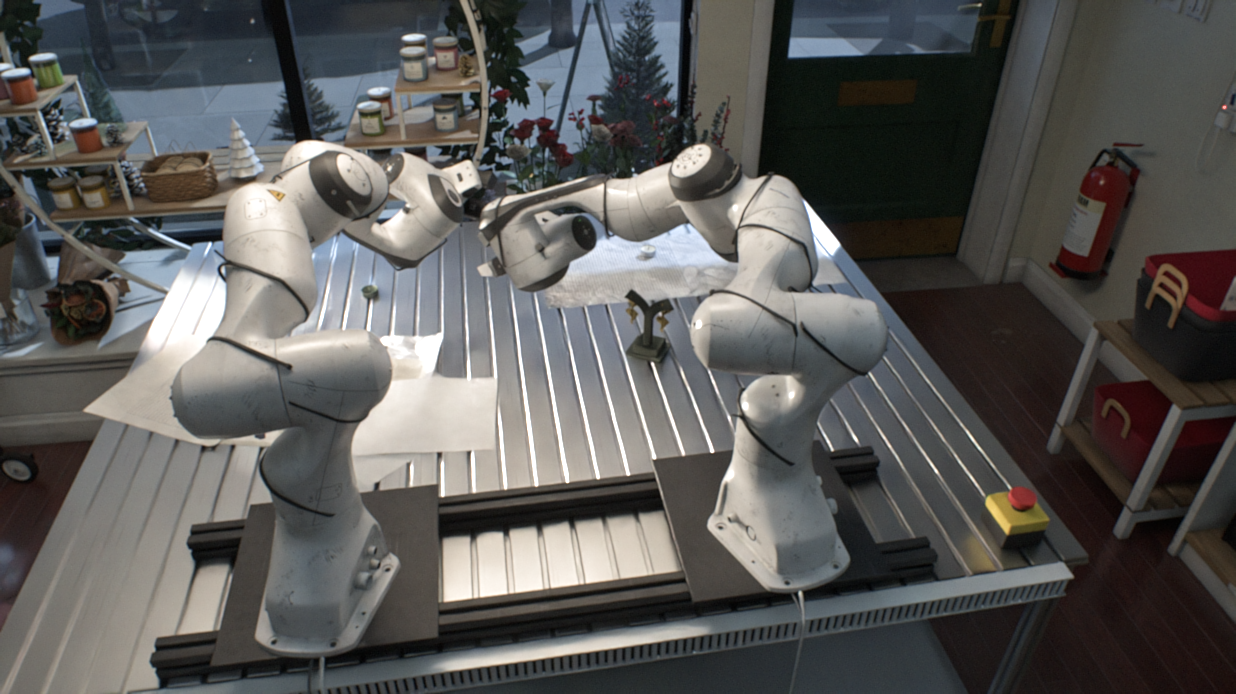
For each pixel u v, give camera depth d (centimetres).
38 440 262.1
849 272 201.1
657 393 162.9
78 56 615.6
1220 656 199.5
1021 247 337.7
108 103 320.6
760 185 124.8
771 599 123.0
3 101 224.0
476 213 175.8
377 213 142.2
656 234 146.0
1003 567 127.6
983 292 338.6
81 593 123.2
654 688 169.4
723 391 163.4
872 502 139.0
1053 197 322.3
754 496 120.6
